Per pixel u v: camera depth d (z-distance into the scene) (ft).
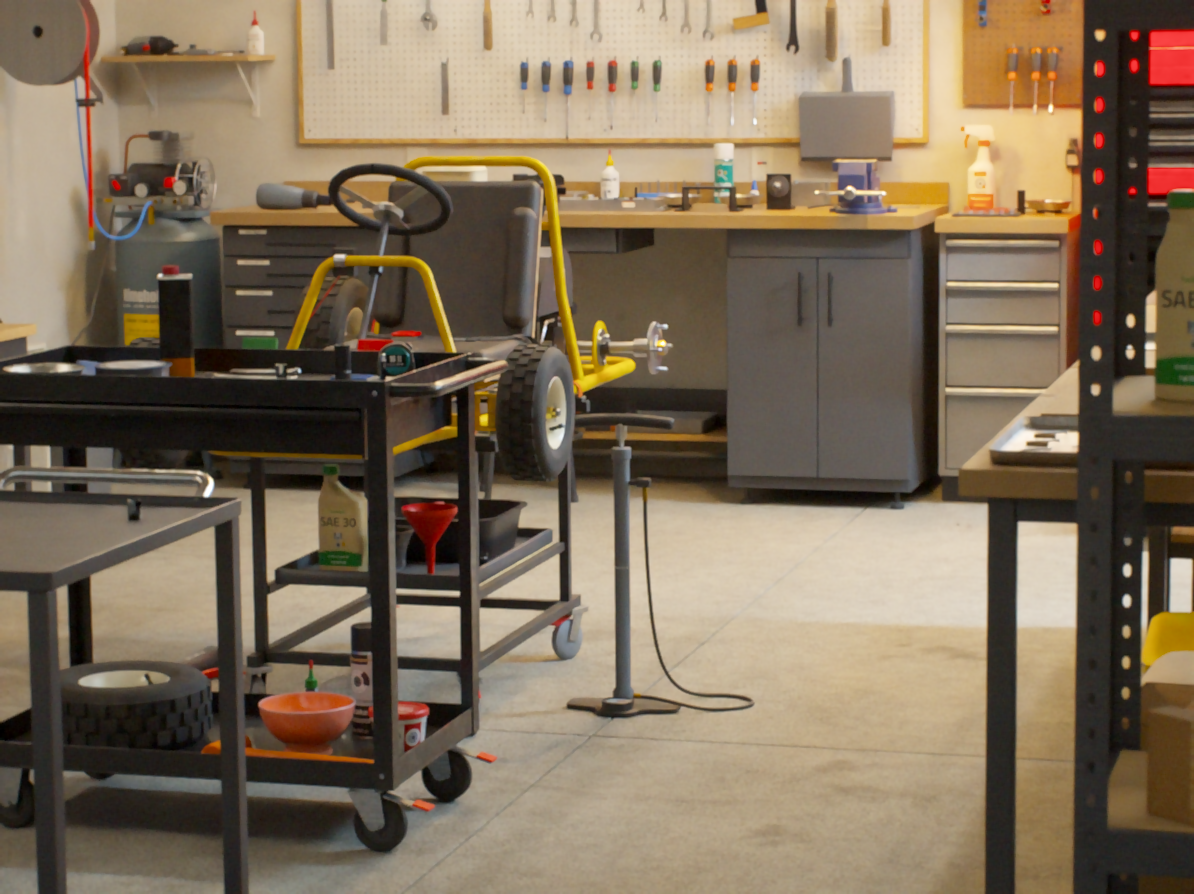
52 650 11.879
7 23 30.902
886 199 32.014
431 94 33.208
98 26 30.968
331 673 22.785
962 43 31.652
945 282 30.592
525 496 31.692
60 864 11.999
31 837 18.103
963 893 16.709
